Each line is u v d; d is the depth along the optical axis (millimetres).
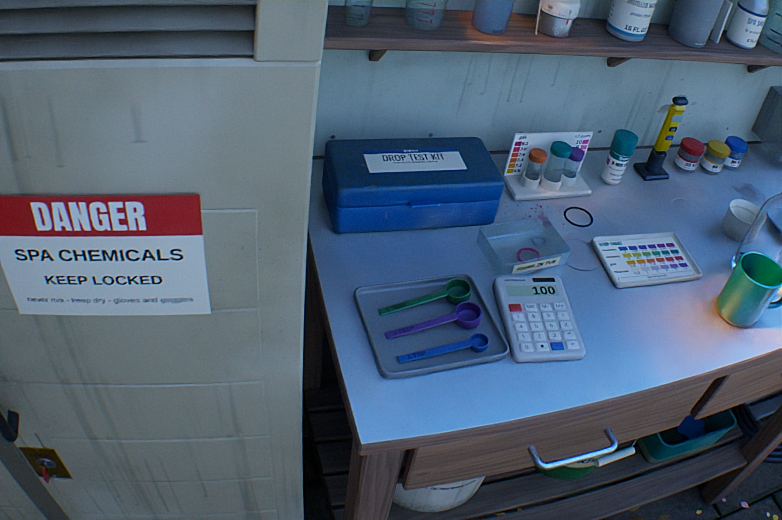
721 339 923
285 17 450
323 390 1417
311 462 1475
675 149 1376
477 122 1182
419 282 905
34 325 521
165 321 570
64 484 687
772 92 1387
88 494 715
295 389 694
